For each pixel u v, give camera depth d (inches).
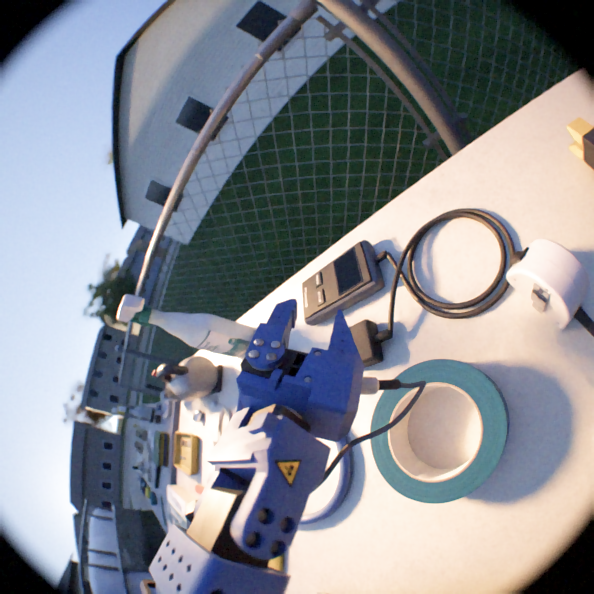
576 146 3.17
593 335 3.14
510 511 3.25
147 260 34.94
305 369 4.89
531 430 4.06
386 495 6.89
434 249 9.08
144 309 15.10
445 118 16.89
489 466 3.91
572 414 3.09
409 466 6.03
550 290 3.60
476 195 7.80
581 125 2.44
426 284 8.99
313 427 4.59
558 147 4.35
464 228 8.08
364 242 11.57
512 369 5.31
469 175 8.20
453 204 8.71
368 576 5.18
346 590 5.26
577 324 3.75
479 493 4.42
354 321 11.57
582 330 3.56
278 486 2.69
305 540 8.32
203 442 21.00
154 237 31.11
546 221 5.10
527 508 2.85
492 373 5.84
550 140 4.64
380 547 5.75
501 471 4.24
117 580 15.36
